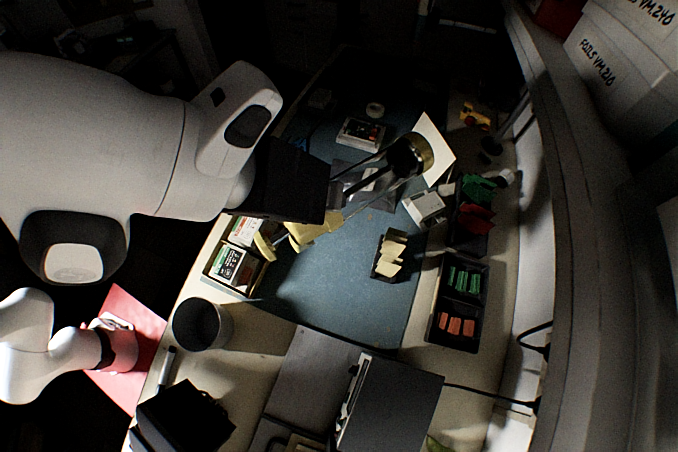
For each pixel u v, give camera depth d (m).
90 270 0.138
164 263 1.457
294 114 0.692
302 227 0.289
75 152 0.083
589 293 0.089
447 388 0.427
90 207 0.111
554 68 0.161
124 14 1.155
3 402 0.876
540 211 0.482
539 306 0.402
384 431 0.290
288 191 0.207
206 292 0.501
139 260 1.462
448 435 0.390
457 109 0.719
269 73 2.180
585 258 0.098
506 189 0.601
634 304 0.078
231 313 0.486
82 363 0.409
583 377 0.075
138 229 1.549
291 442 0.374
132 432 0.266
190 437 0.274
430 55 1.540
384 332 0.471
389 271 0.479
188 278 0.512
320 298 0.497
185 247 1.498
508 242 0.542
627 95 0.105
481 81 0.730
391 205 0.566
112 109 0.091
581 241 0.103
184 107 0.132
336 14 1.477
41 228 0.092
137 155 0.111
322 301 0.495
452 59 1.492
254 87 0.128
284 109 1.951
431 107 0.680
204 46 1.441
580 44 0.159
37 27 1.243
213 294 0.500
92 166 0.092
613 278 0.084
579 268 0.101
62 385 1.101
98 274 0.147
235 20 2.850
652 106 0.090
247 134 0.145
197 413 0.320
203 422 0.313
